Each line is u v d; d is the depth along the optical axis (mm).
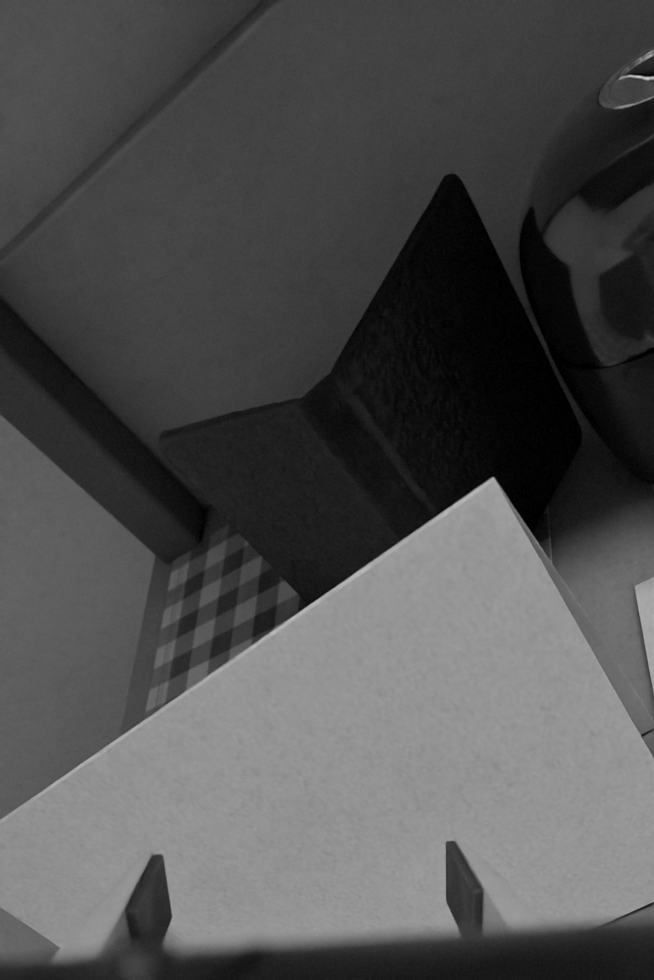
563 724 212
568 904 257
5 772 787
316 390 266
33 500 535
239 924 257
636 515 326
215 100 342
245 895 248
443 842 238
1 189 392
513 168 363
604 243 245
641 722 278
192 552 495
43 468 516
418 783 223
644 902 258
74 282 400
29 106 366
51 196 394
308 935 261
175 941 260
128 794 221
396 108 345
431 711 208
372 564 182
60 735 741
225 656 436
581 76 337
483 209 376
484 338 300
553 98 343
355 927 260
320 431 276
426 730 212
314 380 442
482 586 186
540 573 185
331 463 288
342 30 325
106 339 423
